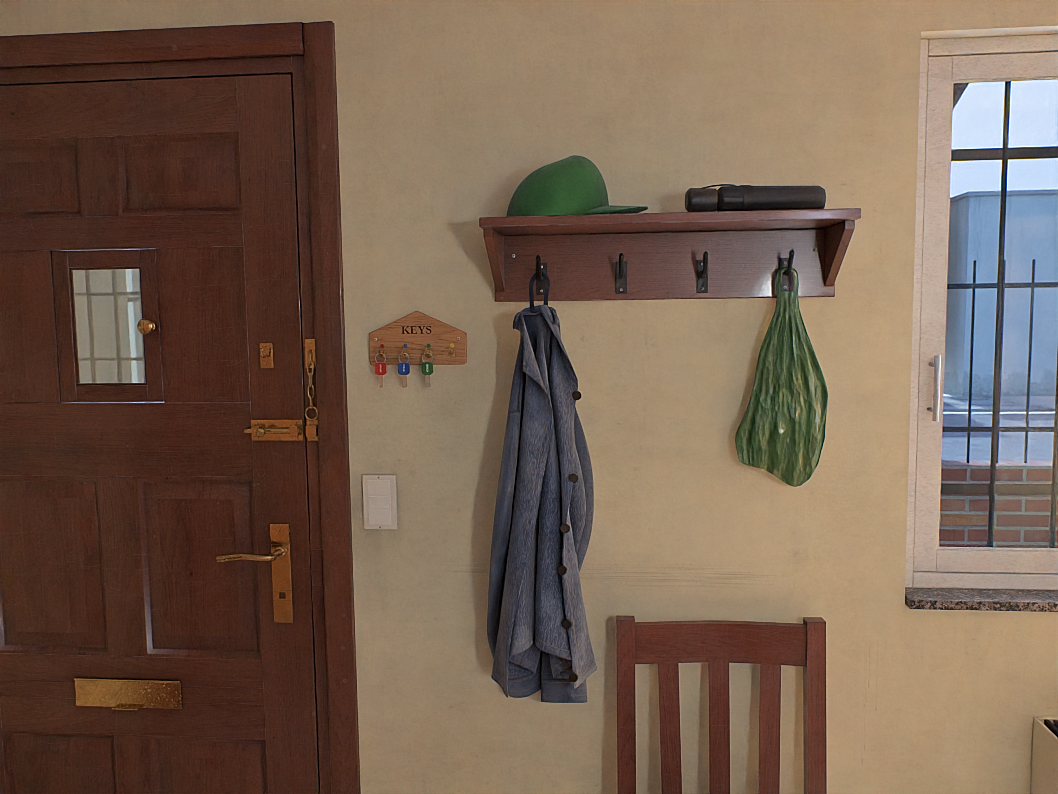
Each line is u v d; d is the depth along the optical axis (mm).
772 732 1794
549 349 1768
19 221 1915
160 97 1858
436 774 1942
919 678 1818
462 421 1858
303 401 1893
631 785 1797
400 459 1880
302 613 1940
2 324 1942
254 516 1931
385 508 1879
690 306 1789
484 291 1827
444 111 1799
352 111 1817
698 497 1826
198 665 1976
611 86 1762
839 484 1795
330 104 1804
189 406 1919
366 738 1950
